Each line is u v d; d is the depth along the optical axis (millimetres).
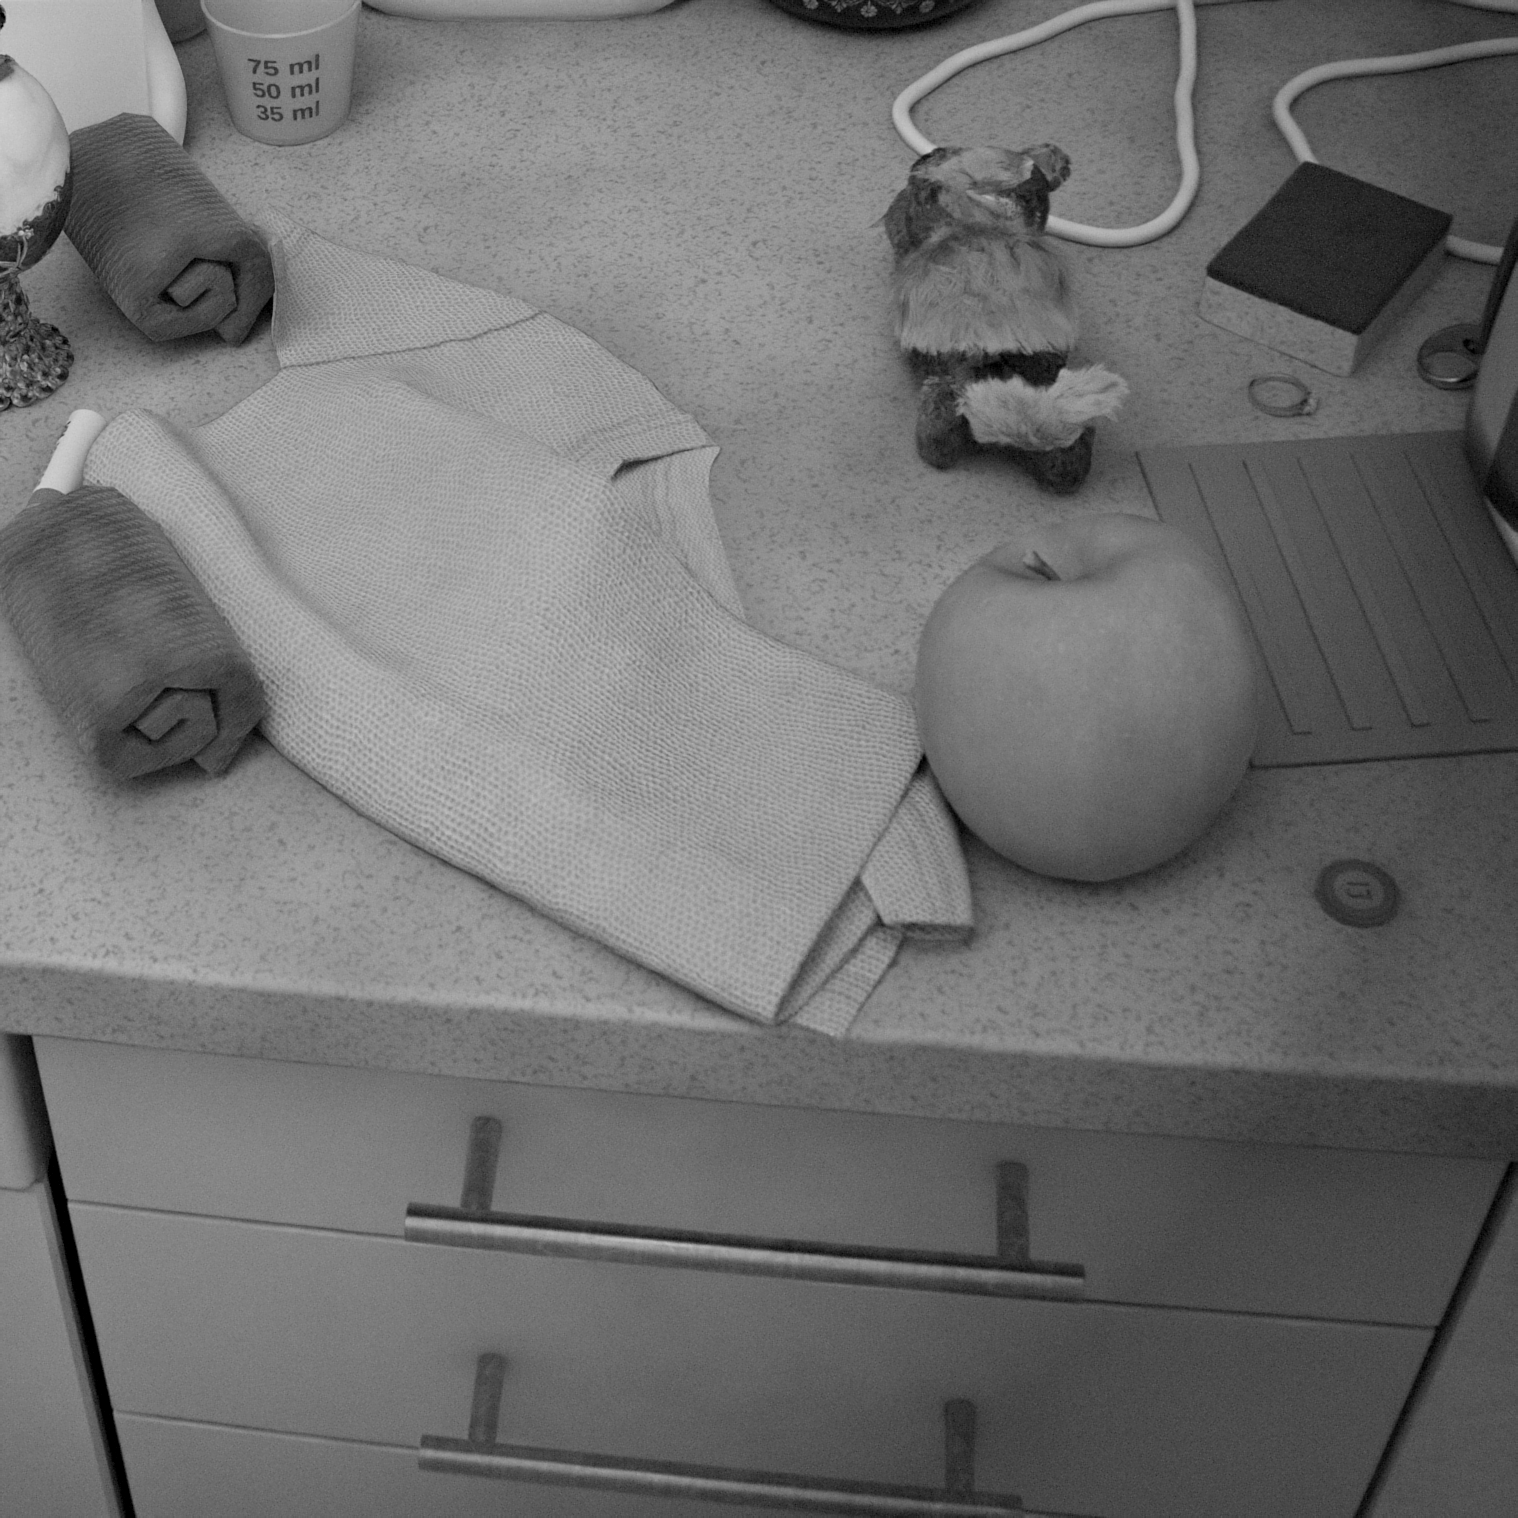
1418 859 736
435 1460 889
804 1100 733
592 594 799
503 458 839
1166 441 878
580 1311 890
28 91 877
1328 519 836
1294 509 844
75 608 788
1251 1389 854
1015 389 827
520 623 795
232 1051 765
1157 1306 835
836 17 1064
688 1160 824
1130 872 723
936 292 886
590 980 732
